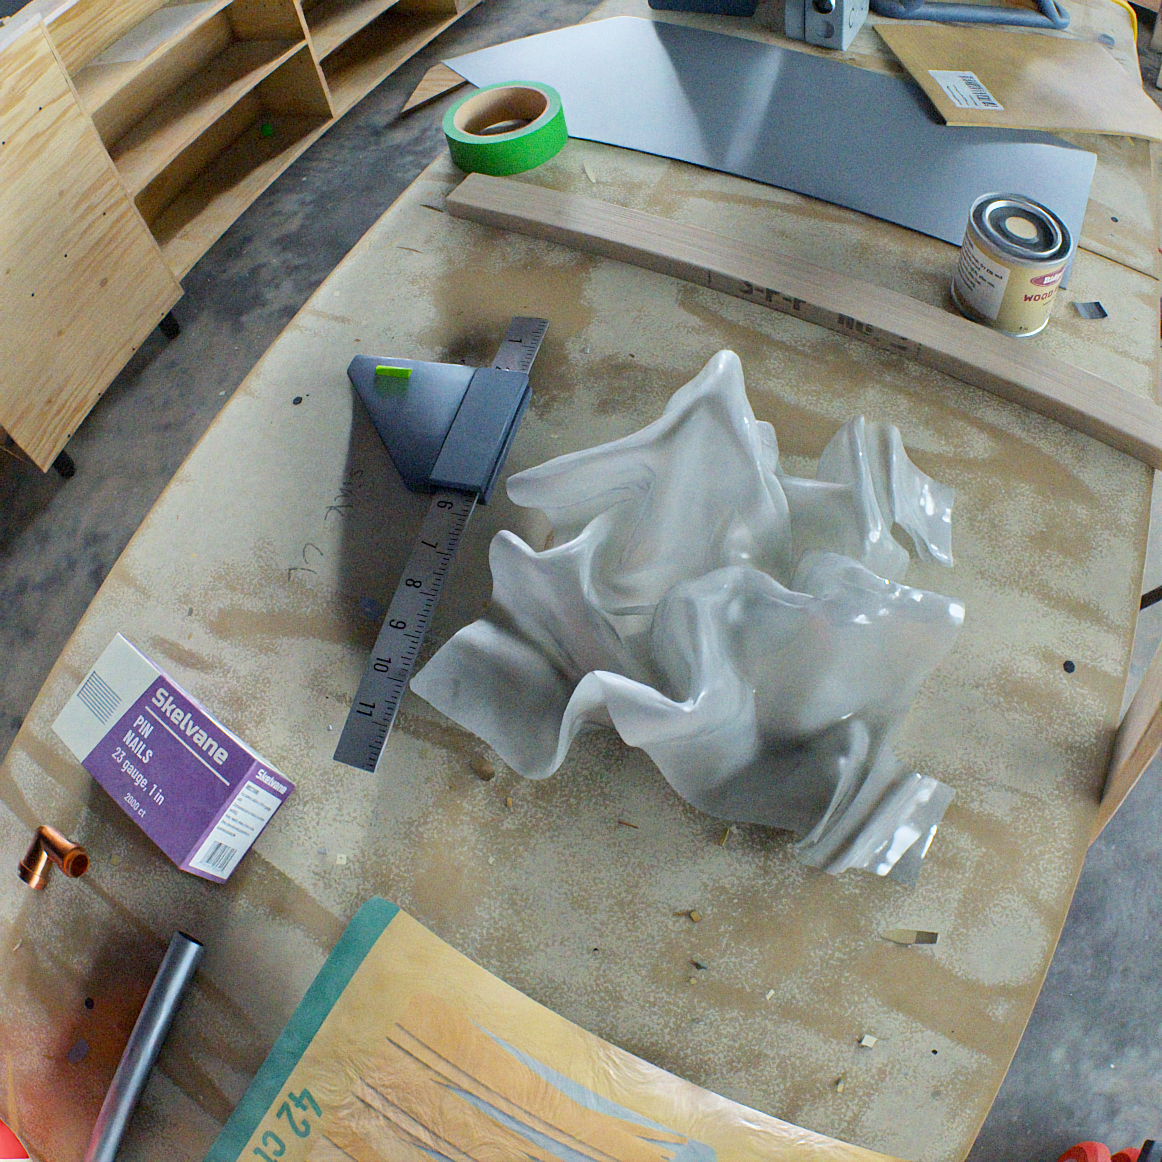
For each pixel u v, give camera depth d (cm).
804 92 69.7
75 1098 35.1
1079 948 114.3
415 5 252.7
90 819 43.9
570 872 40.8
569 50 76.9
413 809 43.0
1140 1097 98.4
